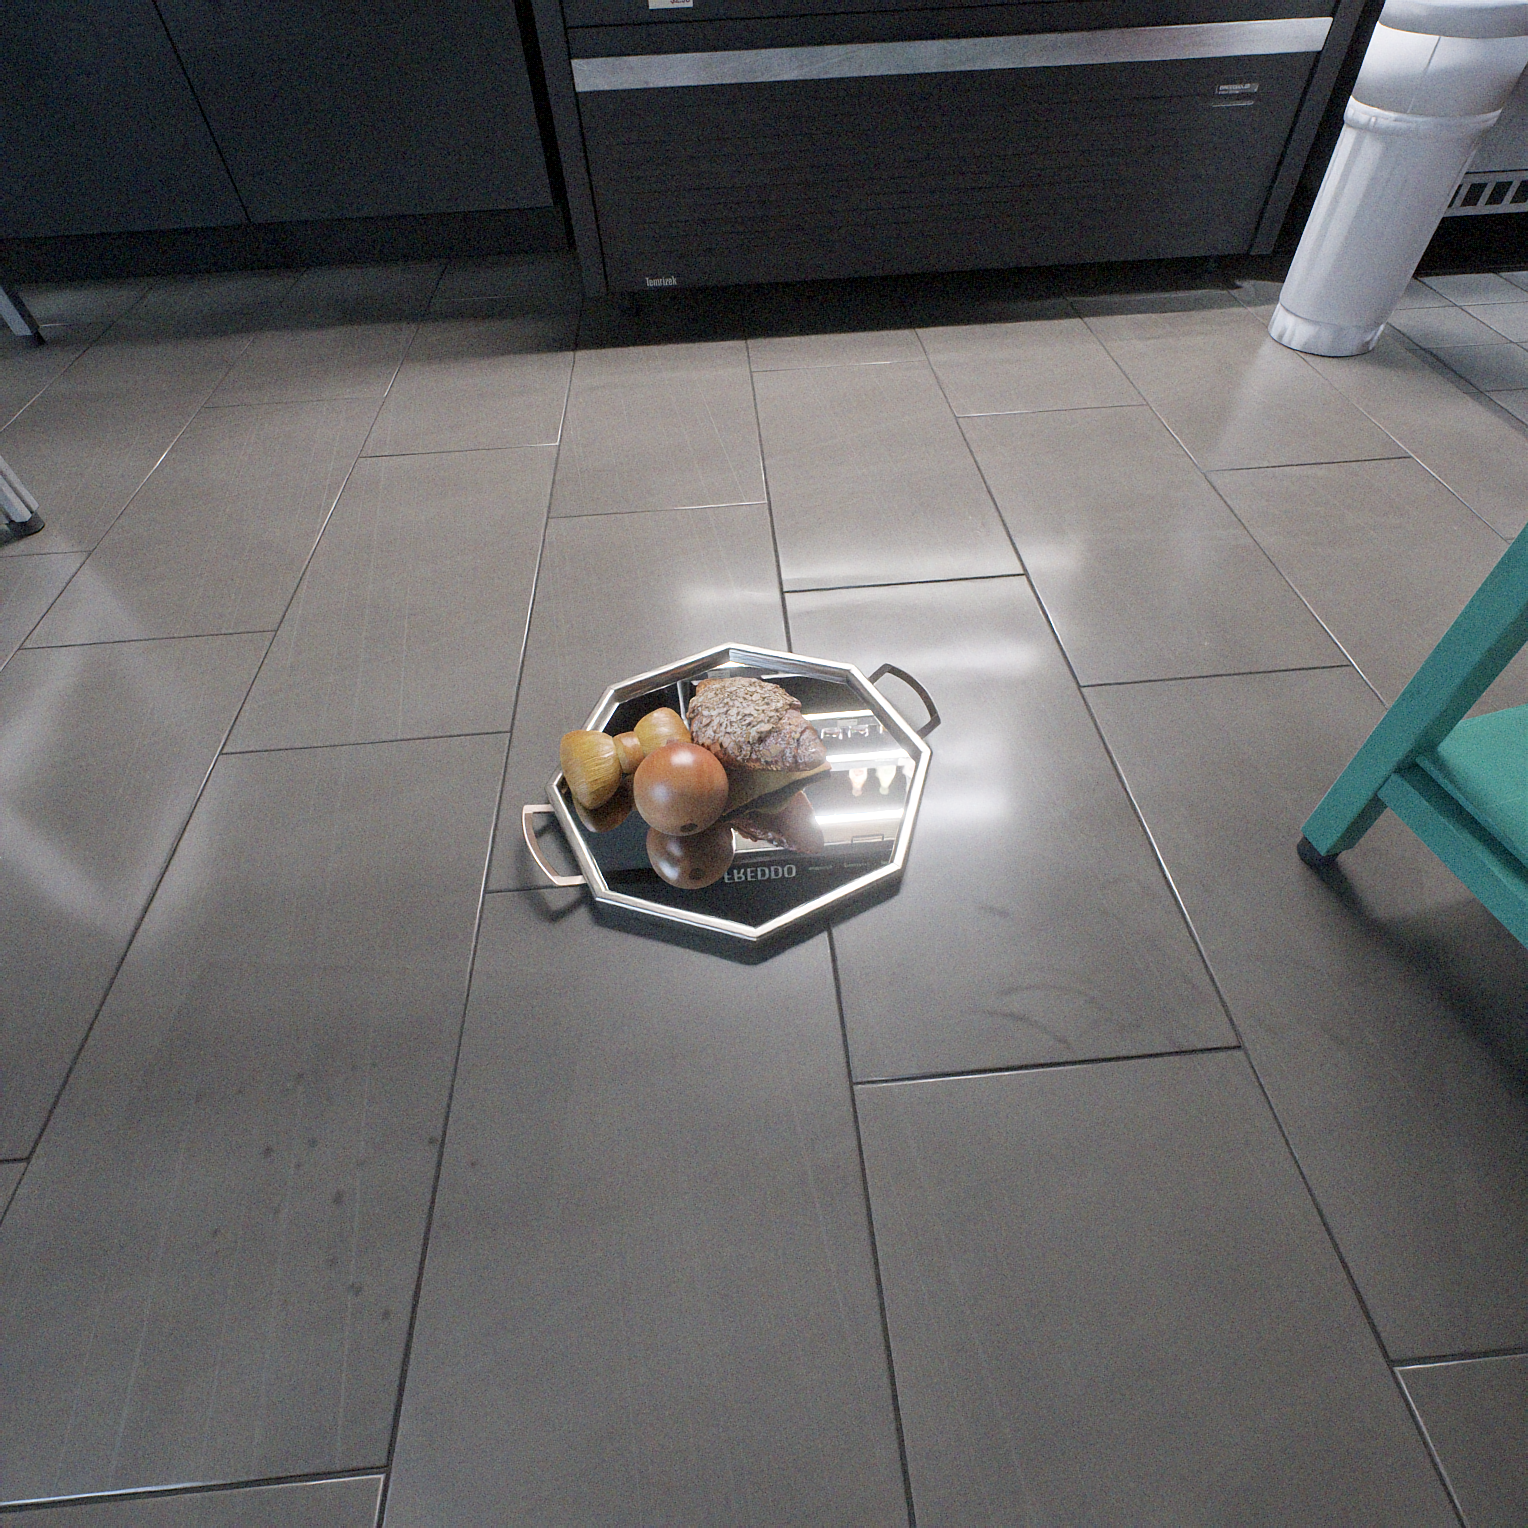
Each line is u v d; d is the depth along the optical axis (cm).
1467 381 133.1
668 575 105.8
